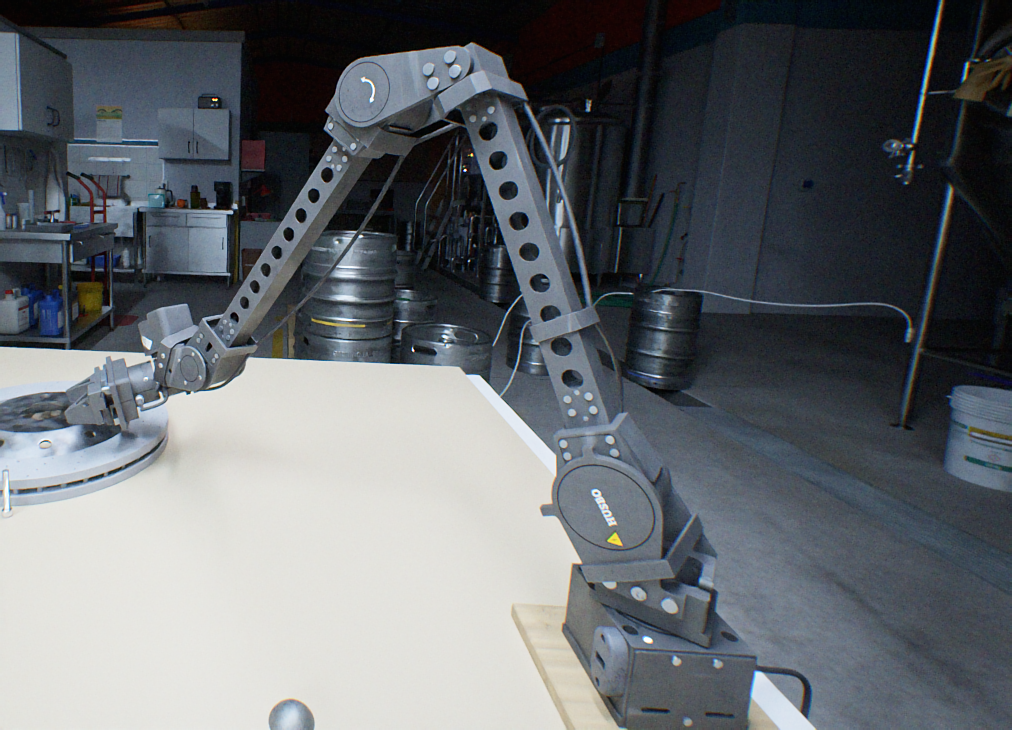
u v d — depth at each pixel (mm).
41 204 4519
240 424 985
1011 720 1364
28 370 1231
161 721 438
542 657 490
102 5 11502
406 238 10781
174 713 444
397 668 492
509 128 487
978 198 2741
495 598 580
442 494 776
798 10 5741
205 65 6790
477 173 7891
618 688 425
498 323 5344
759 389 3694
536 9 10462
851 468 2633
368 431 971
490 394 1174
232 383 1187
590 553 453
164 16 11919
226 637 521
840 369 4187
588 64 8946
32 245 3635
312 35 14607
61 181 4674
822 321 5848
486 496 774
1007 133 2538
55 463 758
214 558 630
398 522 708
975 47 2725
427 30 12810
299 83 18421
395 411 1062
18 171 4109
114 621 536
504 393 3485
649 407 3322
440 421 1022
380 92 529
